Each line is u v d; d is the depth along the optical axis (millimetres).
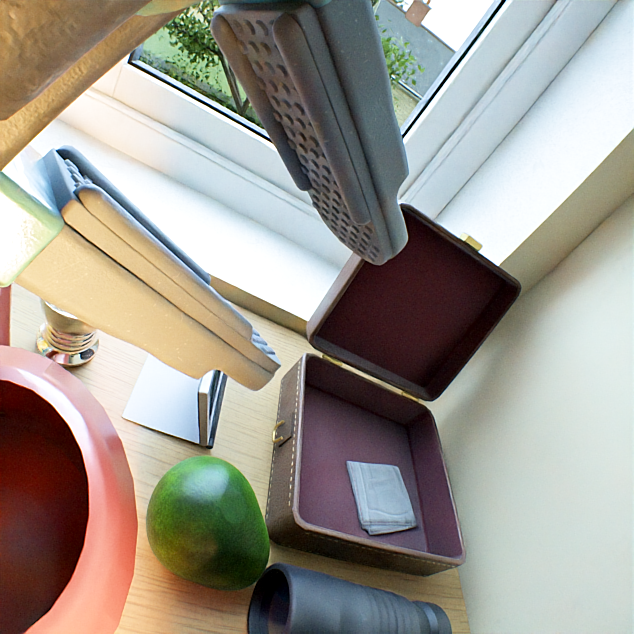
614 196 315
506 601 252
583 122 332
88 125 463
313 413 351
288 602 186
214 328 72
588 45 359
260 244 500
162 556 187
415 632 197
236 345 79
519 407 336
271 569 207
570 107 357
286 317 430
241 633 192
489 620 255
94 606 97
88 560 103
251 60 68
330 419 357
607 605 191
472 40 407
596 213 327
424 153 483
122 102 461
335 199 92
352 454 338
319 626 172
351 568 258
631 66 294
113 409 256
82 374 262
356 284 363
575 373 299
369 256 104
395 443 379
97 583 101
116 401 262
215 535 185
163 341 65
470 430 377
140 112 469
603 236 326
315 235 549
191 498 193
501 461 326
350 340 385
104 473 127
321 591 188
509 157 424
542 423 307
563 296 344
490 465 335
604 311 297
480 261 360
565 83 376
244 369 85
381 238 90
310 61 53
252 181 504
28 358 147
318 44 52
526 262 367
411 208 314
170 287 60
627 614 177
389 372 399
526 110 421
